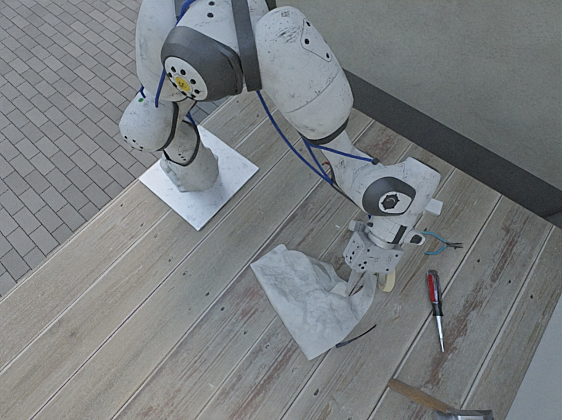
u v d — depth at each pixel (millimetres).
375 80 1604
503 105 1255
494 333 789
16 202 1822
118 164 1915
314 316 762
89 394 753
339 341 741
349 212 936
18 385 765
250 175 986
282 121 1086
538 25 993
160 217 944
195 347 791
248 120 1091
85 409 741
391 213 544
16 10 2568
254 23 374
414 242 634
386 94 1623
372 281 839
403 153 1019
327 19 1526
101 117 2073
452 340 784
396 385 700
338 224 921
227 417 727
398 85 1530
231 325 811
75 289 860
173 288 854
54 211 1791
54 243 1710
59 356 790
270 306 829
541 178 1379
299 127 437
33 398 753
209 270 873
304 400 738
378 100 1692
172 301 840
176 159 813
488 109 1310
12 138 2018
